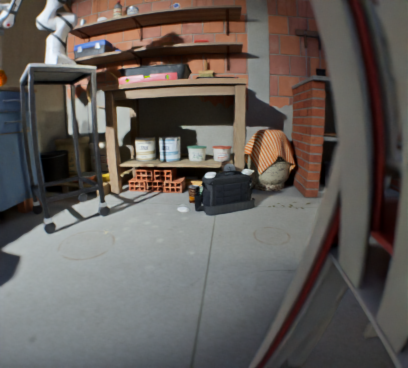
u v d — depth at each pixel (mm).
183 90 1507
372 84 112
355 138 133
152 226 1208
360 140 127
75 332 507
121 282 751
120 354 461
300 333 274
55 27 1006
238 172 1415
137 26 1878
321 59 1789
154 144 1851
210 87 1482
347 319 533
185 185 1924
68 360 413
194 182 1963
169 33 1884
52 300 614
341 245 178
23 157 1242
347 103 134
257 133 1801
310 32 1711
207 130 2079
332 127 1930
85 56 1806
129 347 486
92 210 1412
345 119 142
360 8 100
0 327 447
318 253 207
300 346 386
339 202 196
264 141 1723
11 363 349
